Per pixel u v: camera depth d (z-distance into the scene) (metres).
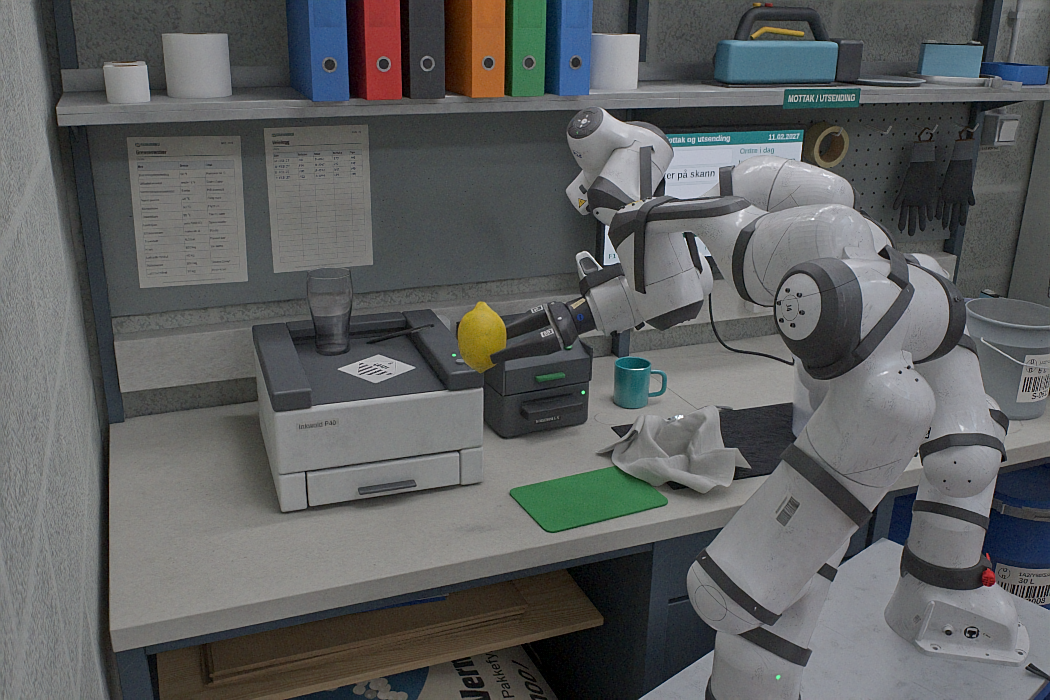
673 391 2.183
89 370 1.881
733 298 2.428
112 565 1.481
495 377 1.910
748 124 2.215
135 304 1.925
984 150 2.659
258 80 1.849
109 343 1.908
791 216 1.087
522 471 1.804
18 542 0.801
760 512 1.075
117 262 1.886
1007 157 2.704
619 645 1.977
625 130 1.621
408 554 1.530
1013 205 2.773
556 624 1.909
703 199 1.247
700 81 2.162
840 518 1.029
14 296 0.957
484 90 1.728
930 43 2.285
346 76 1.629
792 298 0.976
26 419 0.938
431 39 1.663
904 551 1.557
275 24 1.872
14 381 0.890
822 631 1.567
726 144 2.194
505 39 1.755
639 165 1.602
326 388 1.665
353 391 1.655
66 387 1.379
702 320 2.415
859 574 1.725
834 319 0.947
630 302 1.424
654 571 1.715
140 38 1.791
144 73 1.581
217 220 1.931
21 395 0.924
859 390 0.976
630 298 1.423
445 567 1.508
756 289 1.139
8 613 0.714
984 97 2.214
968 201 2.594
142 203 1.867
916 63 2.419
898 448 0.972
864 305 0.955
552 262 2.246
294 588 1.436
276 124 1.914
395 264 2.104
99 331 1.893
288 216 1.982
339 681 1.745
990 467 1.363
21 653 0.746
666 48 2.201
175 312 1.982
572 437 1.946
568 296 2.248
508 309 2.201
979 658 1.494
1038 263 2.727
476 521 1.630
